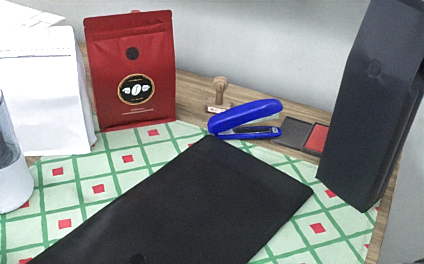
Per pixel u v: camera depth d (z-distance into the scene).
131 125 0.728
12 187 0.558
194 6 0.807
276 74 0.813
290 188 0.621
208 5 0.793
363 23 0.504
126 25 0.645
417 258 0.911
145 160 0.671
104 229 0.552
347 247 0.557
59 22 0.751
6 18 0.749
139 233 0.548
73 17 0.953
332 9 0.698
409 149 0.778
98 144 0.695
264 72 0.822
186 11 0.820
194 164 0.655
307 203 0.614
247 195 0.610
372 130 0.534
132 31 0.652
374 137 0.536
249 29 0.785
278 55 0.789
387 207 0.614
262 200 0.601
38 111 0.618
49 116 0.626
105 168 0.654
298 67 0.785
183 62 0.892
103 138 0.705
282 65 0.797
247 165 0.655
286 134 0.732
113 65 0.657
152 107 0.718
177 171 0.648
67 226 0.566
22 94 0.597
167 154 0.684
